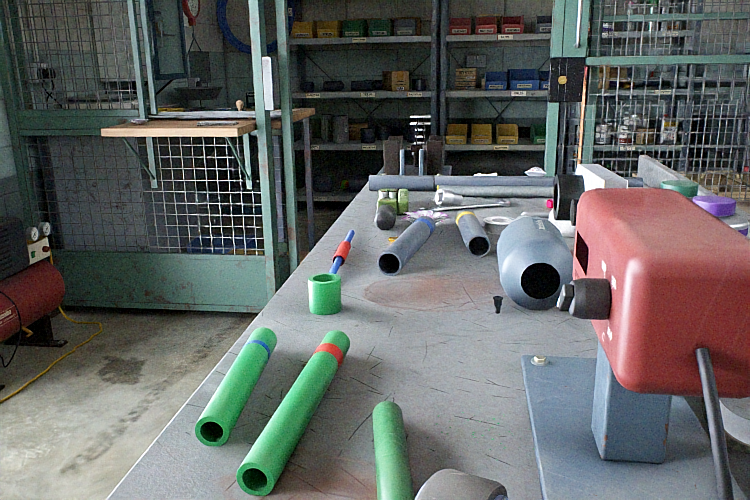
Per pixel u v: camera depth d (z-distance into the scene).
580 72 2.433
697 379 0.316
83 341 2.842
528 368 0.563
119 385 2.450
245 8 5.231
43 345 2.792
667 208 0.389
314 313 0.713
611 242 0.351
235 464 0.451
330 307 0.708
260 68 2.577
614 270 0.336
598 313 0.344
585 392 0.522
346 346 0.597
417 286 0.793
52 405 2.315
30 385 2.462
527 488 0.420
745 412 0.504
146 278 3.003
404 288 0.787
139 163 2.966
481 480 0.325
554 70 2.444
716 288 0.302
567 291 0.346
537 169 1.370
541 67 5.045
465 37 4.636
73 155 3.000
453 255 0.913
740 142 4.995
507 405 0.520
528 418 0.501
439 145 1.409
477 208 1.191
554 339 0.639
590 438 0.459
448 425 0.494
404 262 0.838
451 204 1.194
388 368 0.586
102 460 1.991
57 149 3.002
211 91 4.187
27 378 2.517
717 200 0.813
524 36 4.580
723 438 0.293
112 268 3.013
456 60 5.097
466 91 4.735
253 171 5.591
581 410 0.496
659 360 0.316
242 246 3.318
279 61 2.636
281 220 2.915
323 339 0.598
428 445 0.469
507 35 4.593
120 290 3.039
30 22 2.751
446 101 5.198
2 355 2.719
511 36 4.592
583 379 0.543
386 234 1.027
